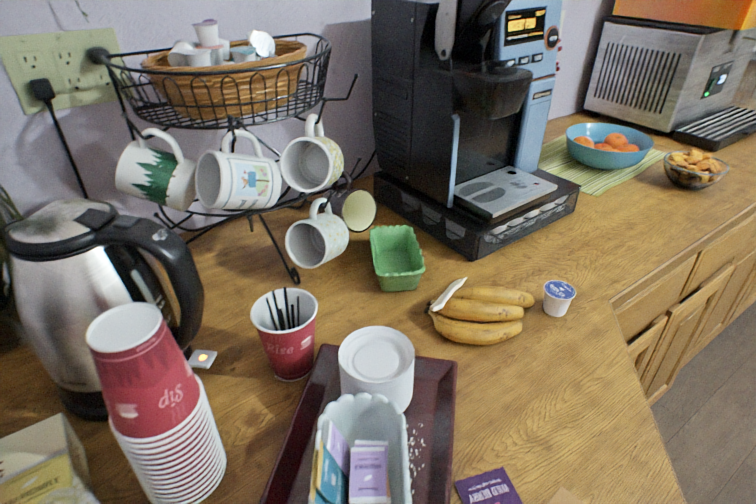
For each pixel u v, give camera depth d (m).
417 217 0.994
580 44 1.510
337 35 0.996
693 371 1.846
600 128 1.334
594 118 1.611
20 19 0.690
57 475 0.454
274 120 0.691
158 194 0.666
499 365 0.687
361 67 1.067
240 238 0.974
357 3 0.990
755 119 1.574
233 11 0.854
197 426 0.476
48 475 0.455
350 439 0.562
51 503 0.429
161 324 0.424
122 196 0.887
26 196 0.795
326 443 0.502
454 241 0.943
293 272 0.837
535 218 0.954
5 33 0.687
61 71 0.742
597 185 1.176
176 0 0.794
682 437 1.604
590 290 0.832
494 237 0.927
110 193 0.872
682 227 1.011
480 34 0.813
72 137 0.796
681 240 0.968
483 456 0.567
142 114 0.682
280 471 0.531
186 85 0.632
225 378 0.666
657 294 0.975
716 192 1.148
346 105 1.089
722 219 1.039
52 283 0.503
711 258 1.108
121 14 0.758
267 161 0.688
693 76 1.350
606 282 0.851
